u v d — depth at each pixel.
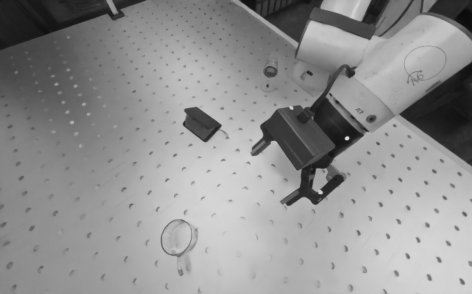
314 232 0.513
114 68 0.802
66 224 0.510
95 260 0.472
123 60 0.827
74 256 0.475
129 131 0.654
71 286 0.446
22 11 1.152
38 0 0.922
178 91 0.747
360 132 0.276
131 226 0.511
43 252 0.478
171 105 0.712
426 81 0.231
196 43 0.894
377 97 0.246
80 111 0.691
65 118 0.675
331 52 0.346
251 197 0.554
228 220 0.523
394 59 0.239
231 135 0.654
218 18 0.998
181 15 1.005
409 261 0.484
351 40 0.335
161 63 0.823
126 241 0.493
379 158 0.623
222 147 0.631
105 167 0.590
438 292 0.455
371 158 0.623
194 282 0.455
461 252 0.496
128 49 0.863
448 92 1.497
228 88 0.760
